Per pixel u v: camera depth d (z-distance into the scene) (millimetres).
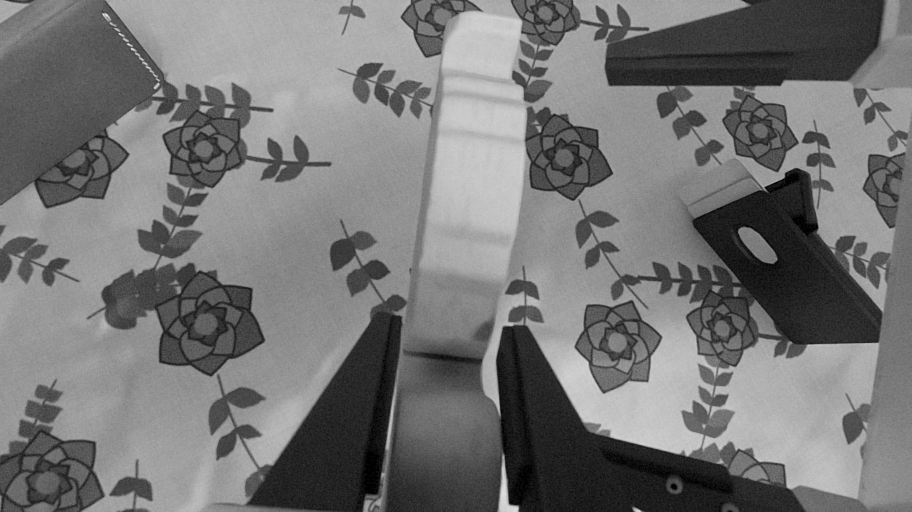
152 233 263
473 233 97
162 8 284
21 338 247
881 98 334
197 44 283
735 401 286
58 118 241
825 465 286
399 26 300
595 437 104
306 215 274
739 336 293
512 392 84
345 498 63
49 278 253
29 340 247
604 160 302
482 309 104
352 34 295
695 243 300
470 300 104
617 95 310
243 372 257
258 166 276
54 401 244
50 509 236
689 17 326
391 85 293
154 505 242
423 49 299
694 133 312
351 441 70
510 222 97
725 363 289
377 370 84
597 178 299
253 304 263
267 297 264
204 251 265
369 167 283
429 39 301
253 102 281
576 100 306
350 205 278
